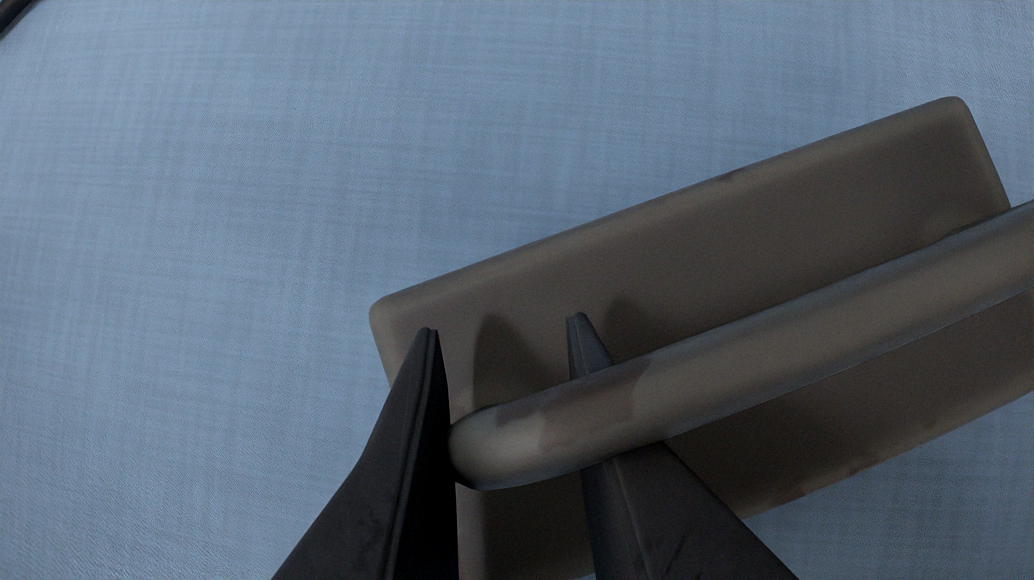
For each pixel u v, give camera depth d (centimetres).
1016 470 13.1
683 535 6.1
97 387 15.2
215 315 15.1
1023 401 13.3
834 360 6.9
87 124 16.1
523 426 7.2
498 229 14.8
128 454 14.9
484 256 14.7
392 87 15.4
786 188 11.3
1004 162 13.9
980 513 13.1
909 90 14.3
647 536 6.2
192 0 16.2
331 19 15.7
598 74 15.0
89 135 16.0
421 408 8.2
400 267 14.9
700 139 14.6
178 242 15.4
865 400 10.8
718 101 14.7
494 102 15.1
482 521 11.1
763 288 11.2
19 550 14.9
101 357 15.3
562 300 11.4
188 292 15.3
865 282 7.1
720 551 5.9
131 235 15.6
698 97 14.7
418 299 11.7
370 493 7.0
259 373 14.9
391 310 11.7
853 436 10.7
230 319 15.1
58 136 16.2
